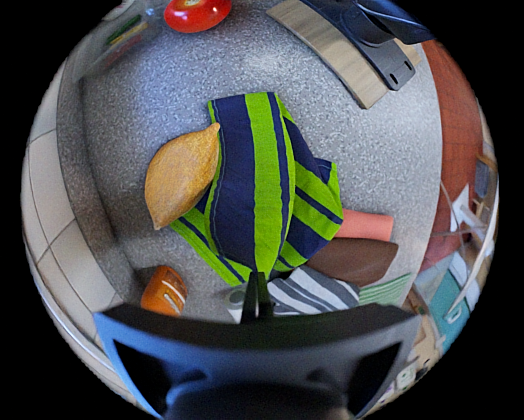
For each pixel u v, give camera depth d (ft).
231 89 0.696
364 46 0.534
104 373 0.503
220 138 0.739
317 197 0.790
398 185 0.842
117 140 0.758
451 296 4.518
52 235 0.466
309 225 0.835
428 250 4.874
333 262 0.896
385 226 0.845
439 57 2.207
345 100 0.702
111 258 0.885
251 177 0.675
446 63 2.189
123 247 1.007
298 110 0.728
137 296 1.021
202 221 0.902
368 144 0.771
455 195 4.040
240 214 0.575
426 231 0.960
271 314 0.262
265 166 0.684
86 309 0.556
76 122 0.629
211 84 0.685
